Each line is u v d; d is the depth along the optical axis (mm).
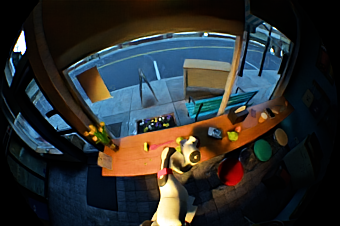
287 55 729
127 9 367
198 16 461
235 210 845
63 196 892
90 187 1263
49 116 780
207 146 877
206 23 498
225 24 499
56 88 485
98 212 915
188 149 511
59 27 244
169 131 1043
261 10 330
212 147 861
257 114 1029
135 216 980
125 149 935
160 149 913
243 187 1094
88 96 781
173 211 218
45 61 318
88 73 638
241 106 969
